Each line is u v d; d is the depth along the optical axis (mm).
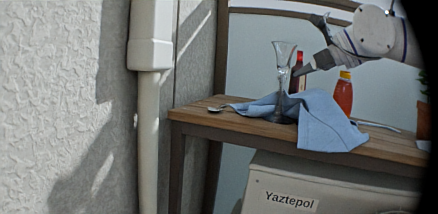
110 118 413
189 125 515
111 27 367
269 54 748
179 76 618
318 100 409
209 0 712
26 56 241
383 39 255
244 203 546
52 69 284
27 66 246
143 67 400
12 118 240
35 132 276
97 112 381
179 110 529
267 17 716
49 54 273
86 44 329
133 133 483
